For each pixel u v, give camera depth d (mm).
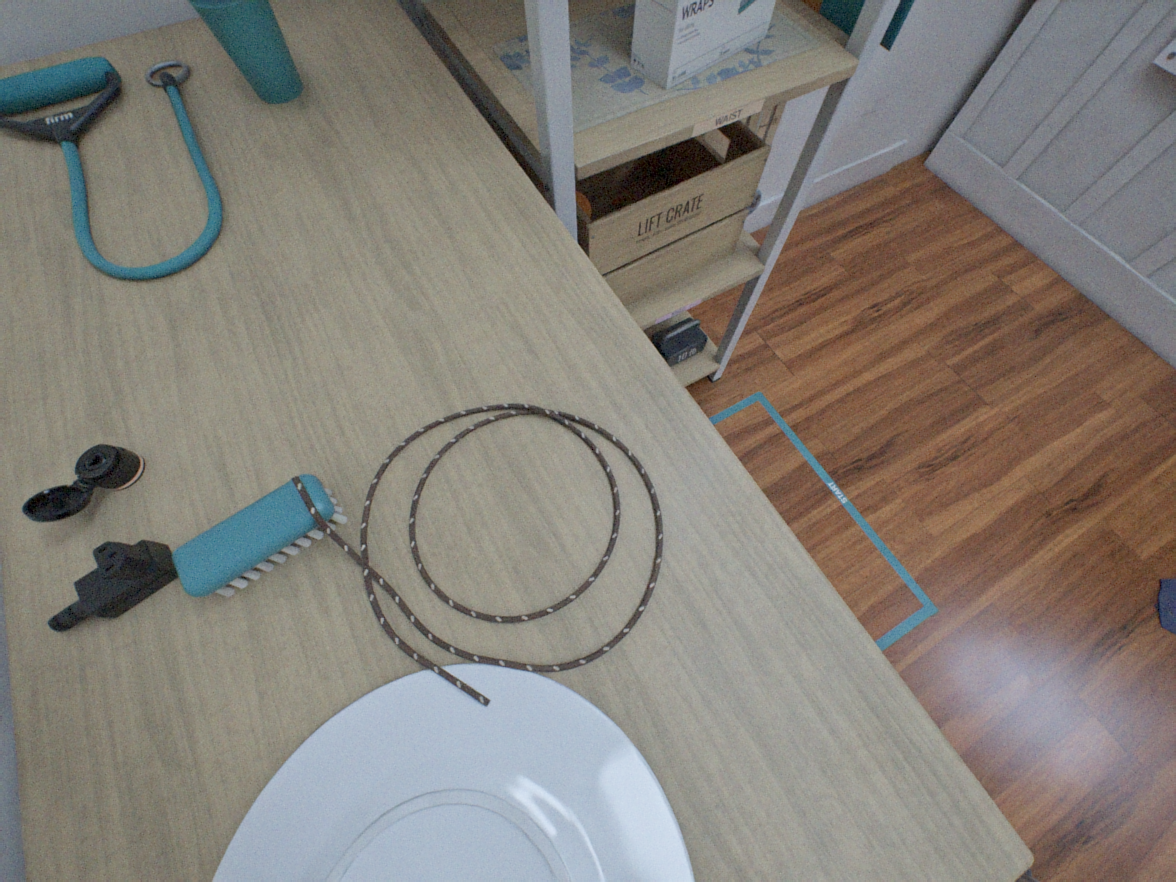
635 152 546
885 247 1594
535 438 356
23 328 389
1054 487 1257
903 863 258
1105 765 1006
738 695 289
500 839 245
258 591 309
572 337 393
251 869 247
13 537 320
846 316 1475
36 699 282
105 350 381
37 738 274
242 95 515
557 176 523
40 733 275
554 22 397
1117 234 1399
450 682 281
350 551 308
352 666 292
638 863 249
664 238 793
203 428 355
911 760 277
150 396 365
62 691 284
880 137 1562
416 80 530
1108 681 1071
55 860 253
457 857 242
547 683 285
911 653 1088
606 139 541
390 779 260
